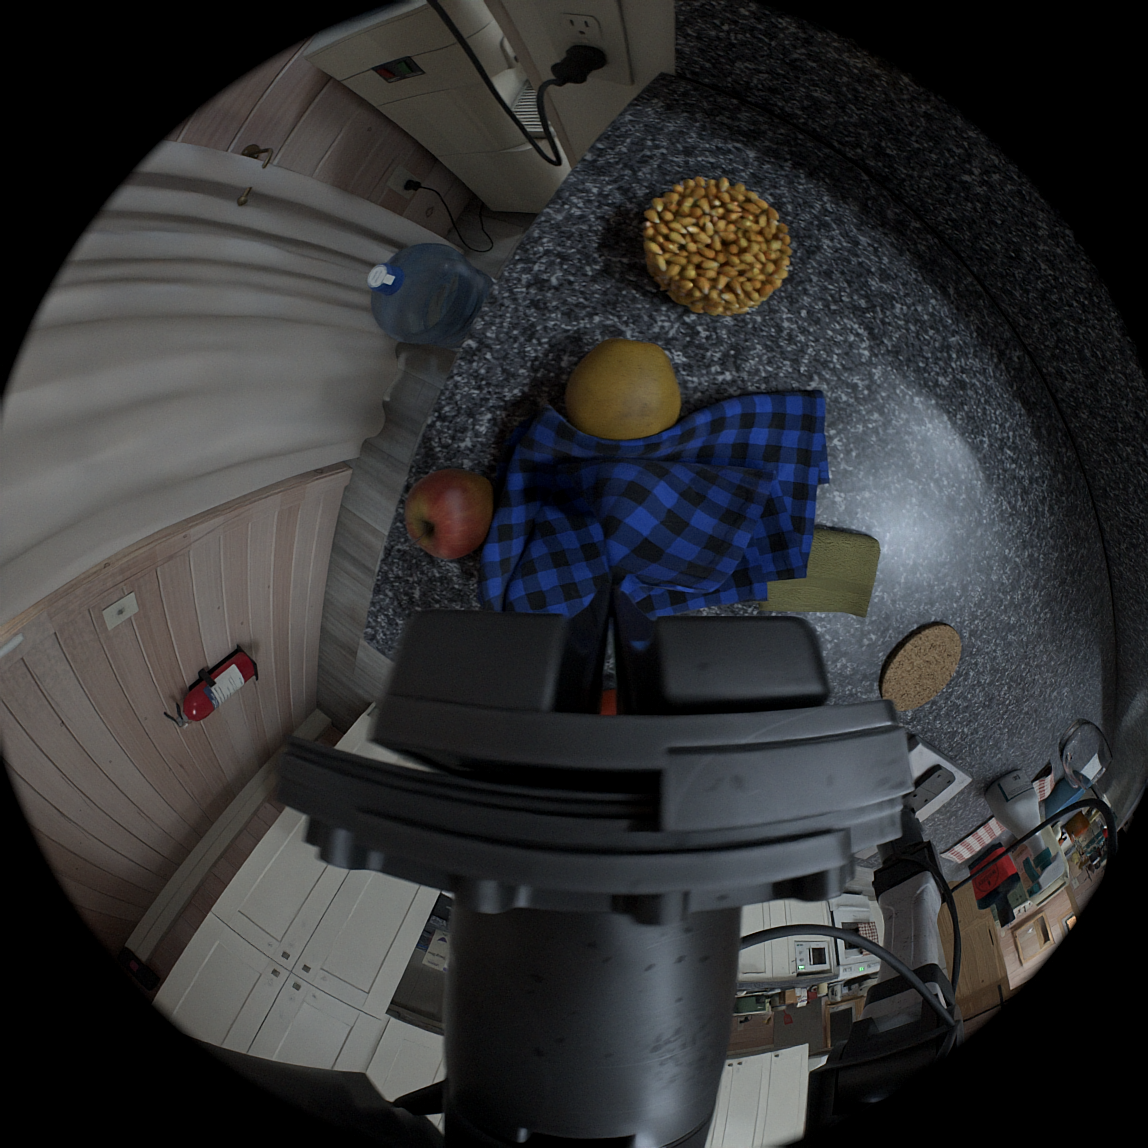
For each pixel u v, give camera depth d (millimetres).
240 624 1034
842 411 201
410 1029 695
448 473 229
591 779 54
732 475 205
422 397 1140
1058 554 172
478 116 332
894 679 263
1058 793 256
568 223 183
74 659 313
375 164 446
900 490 210
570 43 82
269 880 827
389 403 1166
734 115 114
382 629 353
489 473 268
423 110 289
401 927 988
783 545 223
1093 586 159
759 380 207
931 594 232
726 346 203
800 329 186
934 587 230
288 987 506
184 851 812
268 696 1406
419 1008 942
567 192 171
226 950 466
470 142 424
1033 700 235
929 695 262
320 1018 469
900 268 141
